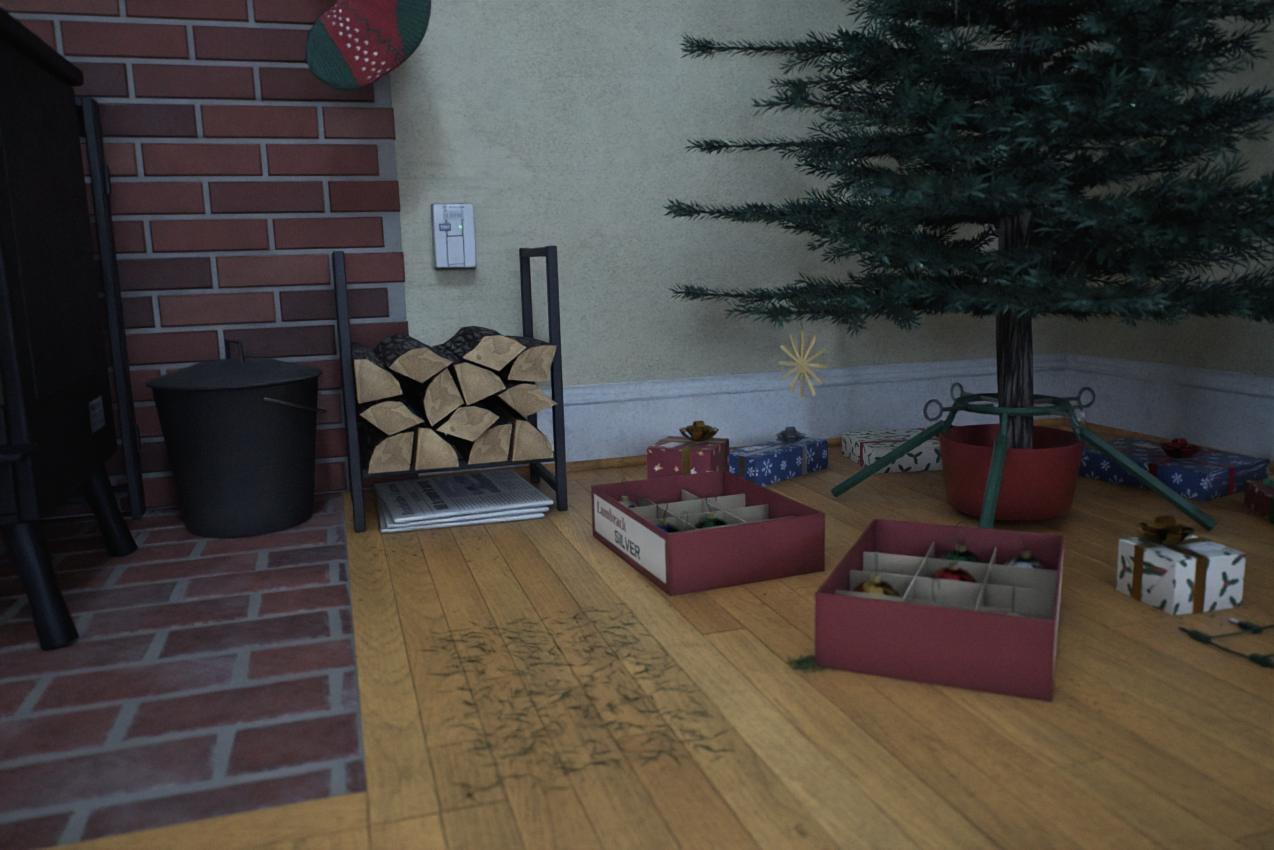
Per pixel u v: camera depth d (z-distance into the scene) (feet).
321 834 2.583
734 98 6.877
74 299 4.528
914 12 4.694
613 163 6.693
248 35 5.821
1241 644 3.624
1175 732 2.991
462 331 6.189
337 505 6.106
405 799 2.738
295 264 6.097
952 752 2.909
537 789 2.771
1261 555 4.634
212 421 5.241
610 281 6.817
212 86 5.807
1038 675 3.212
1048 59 5.122
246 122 5.890
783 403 7.307
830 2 6.977
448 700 3.346
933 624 3.328
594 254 6.753
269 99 5.914
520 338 6.023
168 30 5.694
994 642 3.253
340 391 6.317
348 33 5.313
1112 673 3.411
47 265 4.132
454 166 6.383
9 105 3.791
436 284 6.467
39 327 3.945
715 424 7.168
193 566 4.944
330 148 6.057
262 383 5.253
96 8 5.571
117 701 3.432
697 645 3.756
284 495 5.511
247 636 3.987
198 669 3.679
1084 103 4.039
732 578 4.403
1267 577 4.330
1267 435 6.332
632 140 6.707
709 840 2.508
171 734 3.179
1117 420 7.538
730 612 4.090
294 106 5.962
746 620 3.996
